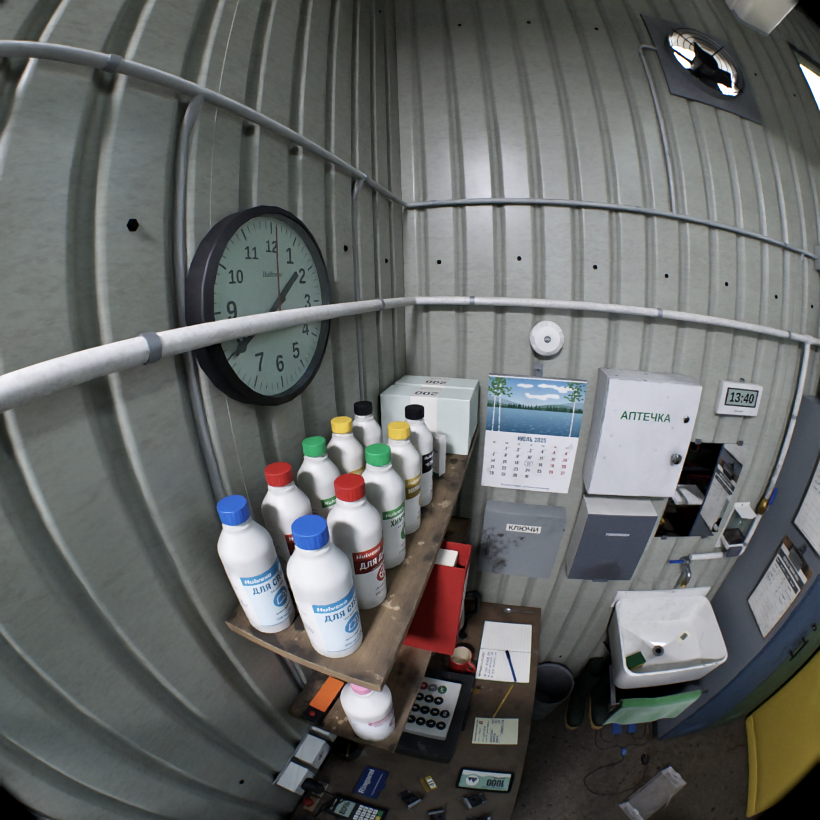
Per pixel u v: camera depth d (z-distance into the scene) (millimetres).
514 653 1011
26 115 86
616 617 1000
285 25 328
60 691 120
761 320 665
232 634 389
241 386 380
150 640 255
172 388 321
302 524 305
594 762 777
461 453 859
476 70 733
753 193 541
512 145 794
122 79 159
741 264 647
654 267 769
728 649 652
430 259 982
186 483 341
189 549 338
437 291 1005
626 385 780
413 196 937
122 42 133
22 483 160
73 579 192
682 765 497
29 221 137
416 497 558
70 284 194
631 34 487
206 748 270
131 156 213
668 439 770
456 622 595
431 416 854
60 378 165
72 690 133
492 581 1255
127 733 166
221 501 335
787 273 566
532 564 1094
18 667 91
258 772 356
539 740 1011
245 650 410
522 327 954
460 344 1042
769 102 340
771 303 624
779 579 535
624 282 813
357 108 619
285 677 502
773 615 486
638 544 887
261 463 473
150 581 276
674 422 753
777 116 354
